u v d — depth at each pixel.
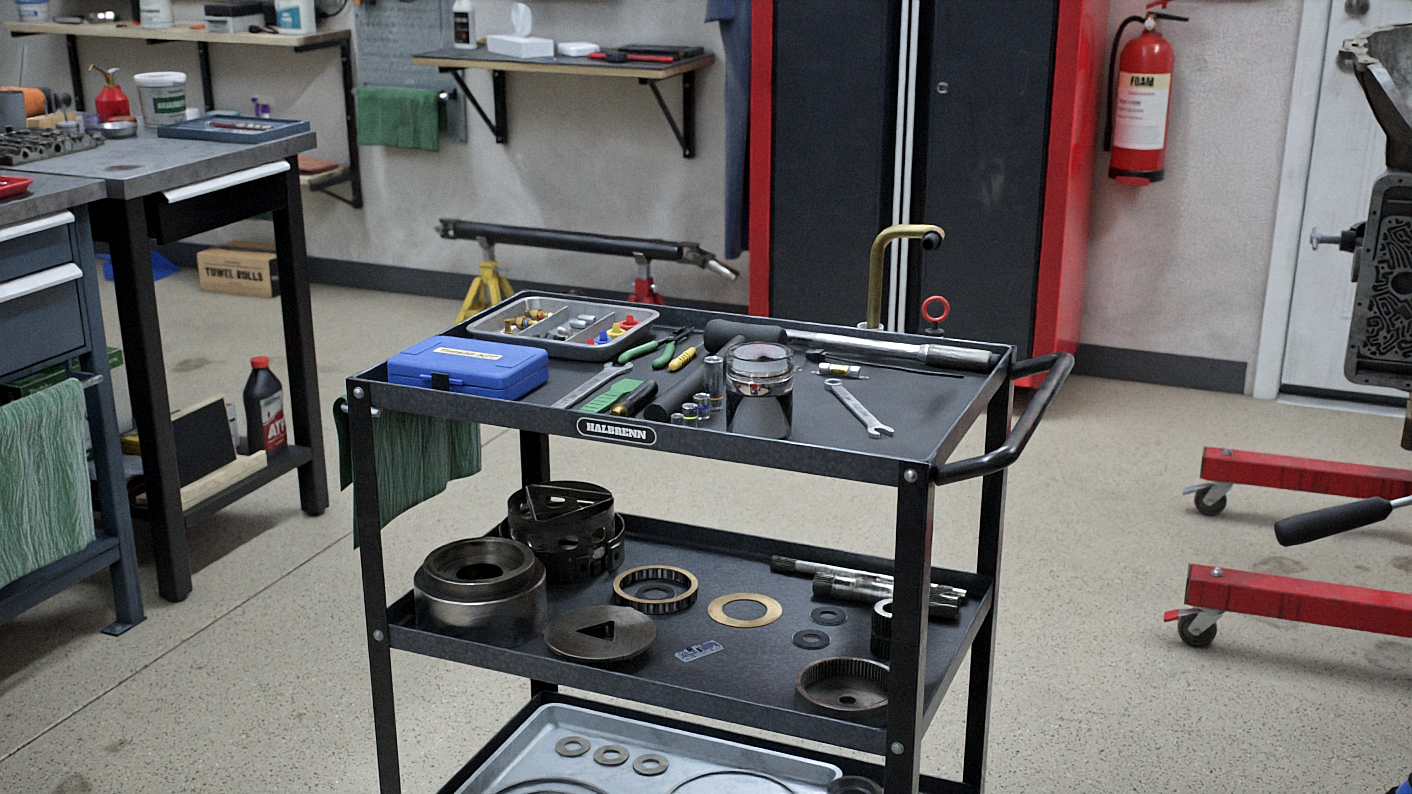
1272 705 2.774
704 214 4.881
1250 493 3.708
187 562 3.159
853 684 1.845
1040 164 3.951
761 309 4.388
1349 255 4.173
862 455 1.608
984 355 1.942
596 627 1.950
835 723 1.726
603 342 2.024
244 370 4.608
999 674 2.880
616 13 4.781
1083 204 4.225
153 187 2.884
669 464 3.887
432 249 5.326
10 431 2.594
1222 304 4.343
